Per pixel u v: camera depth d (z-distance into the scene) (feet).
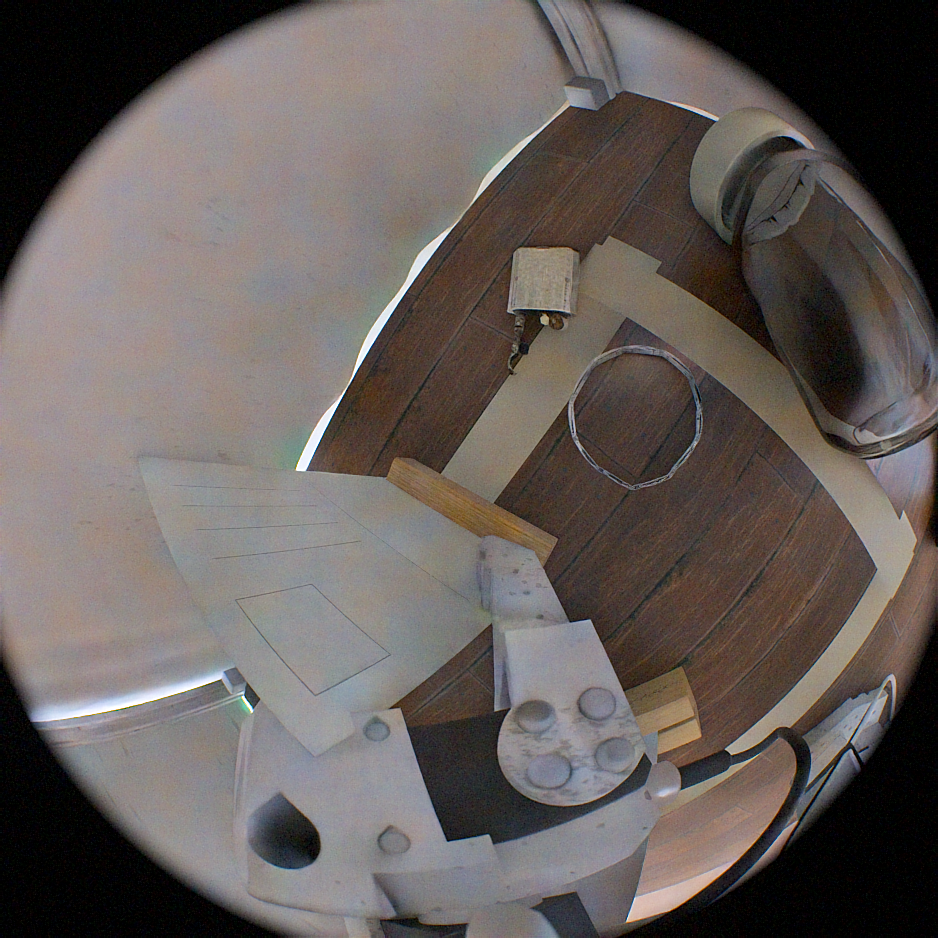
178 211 0.260
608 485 0.536
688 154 0.398
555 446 0.577
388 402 0.732
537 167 0.570
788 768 0.260
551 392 0.578
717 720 0.404
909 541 0.189
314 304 0.600
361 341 0.762
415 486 0.628
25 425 0.185
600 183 0.510
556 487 0.576
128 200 0.171
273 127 0.262
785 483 0.389
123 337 0.303
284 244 0.453
